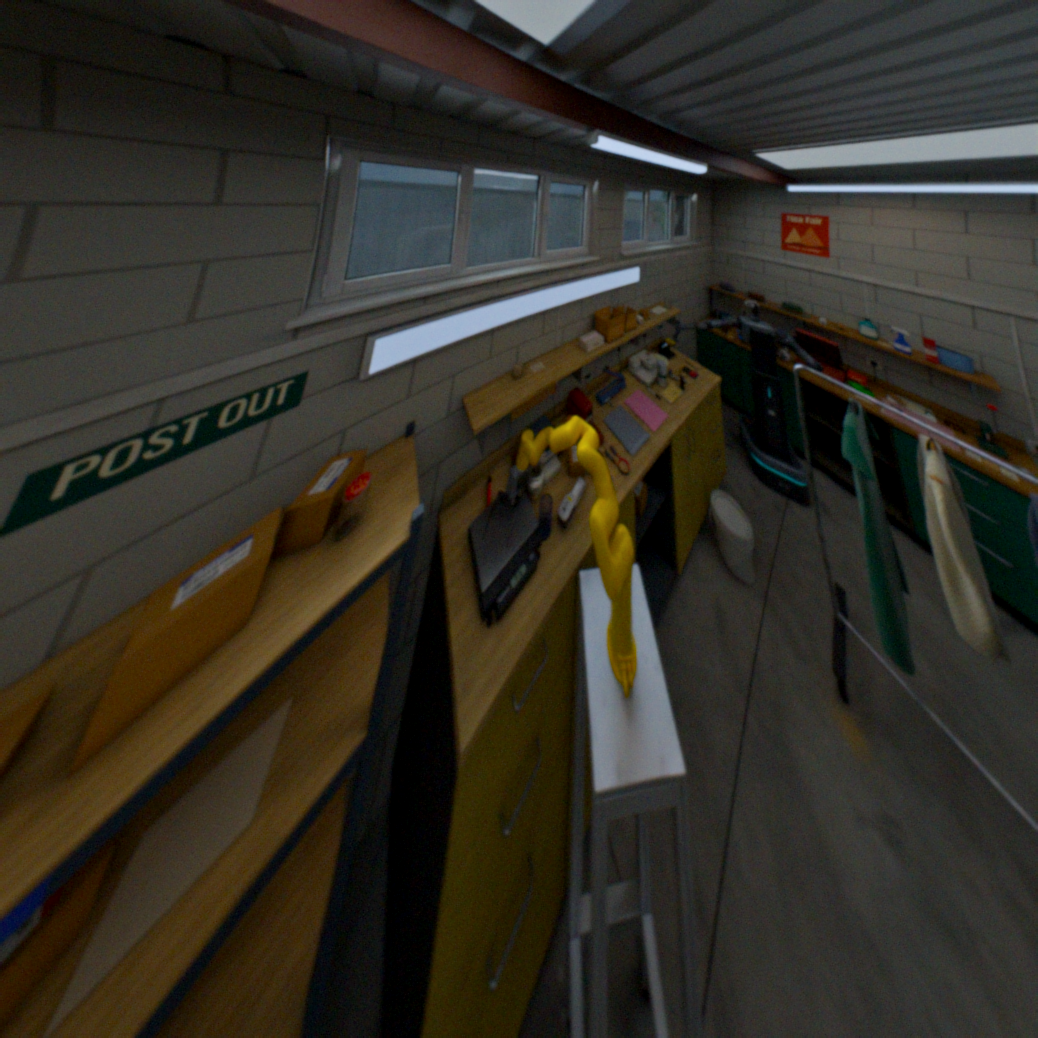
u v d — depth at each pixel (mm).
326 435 1378
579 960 1434
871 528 1877
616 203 2764
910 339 3116
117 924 1059
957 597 1701
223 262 1171
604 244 2639
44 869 874
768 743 1862
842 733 1945
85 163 1044
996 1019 1608
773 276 3859
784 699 1972
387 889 1523
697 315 4091
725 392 3733
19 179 1005
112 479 1113
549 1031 1448
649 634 1391
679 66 886
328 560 1167
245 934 1256
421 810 1385
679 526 2221
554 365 2016
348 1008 1476
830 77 970
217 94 1161
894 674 2033
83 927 1067
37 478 1056
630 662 1309
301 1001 1192
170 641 994
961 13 725
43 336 1032
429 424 1638
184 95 1127
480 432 1650
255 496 1284
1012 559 2526
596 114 1075
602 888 1158
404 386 1544
